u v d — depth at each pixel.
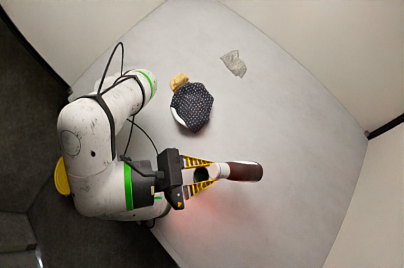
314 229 0.751
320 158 0.864
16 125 0.941
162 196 0.620
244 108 0.941
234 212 0.777
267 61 1.049
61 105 1.289
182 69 1.010
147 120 0.906
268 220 0.767
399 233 0.376
